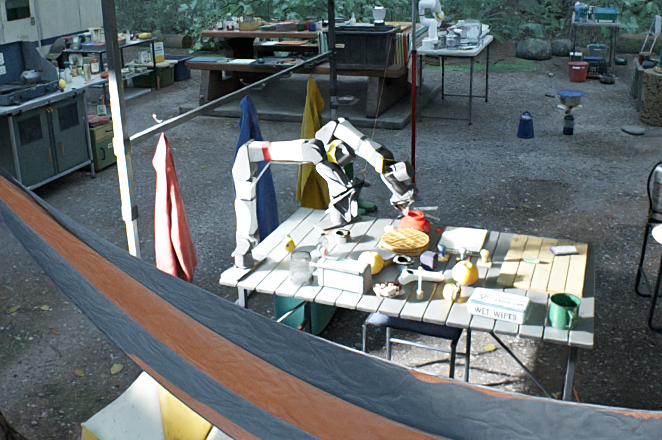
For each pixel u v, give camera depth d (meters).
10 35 9.107
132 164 5.925
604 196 4.669
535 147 5.866
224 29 7.947
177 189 2.547
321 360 1.540
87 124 5.470
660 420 1.287
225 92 7.894
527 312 1.929
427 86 8.134
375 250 2.374
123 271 1.590
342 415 1.403
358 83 8.484
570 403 1.389
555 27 13.682
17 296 3.643
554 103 7.413
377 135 6.466
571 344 1.803
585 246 2.337
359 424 1.388
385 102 6.990
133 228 2.293
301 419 1.377
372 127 6.745
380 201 4.818
